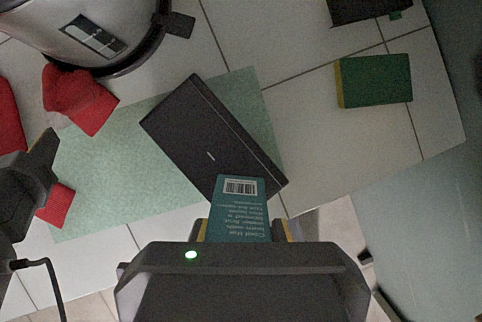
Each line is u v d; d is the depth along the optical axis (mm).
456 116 431
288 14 408
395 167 440
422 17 410
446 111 429
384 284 1250
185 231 449
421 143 436
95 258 453
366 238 1280
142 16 344
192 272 145
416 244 785
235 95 419
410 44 415
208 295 132
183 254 156
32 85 415
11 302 464
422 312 902
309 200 445
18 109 420
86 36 288
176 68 416
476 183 456
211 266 147
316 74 420
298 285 137
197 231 206
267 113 423
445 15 381
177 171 433
